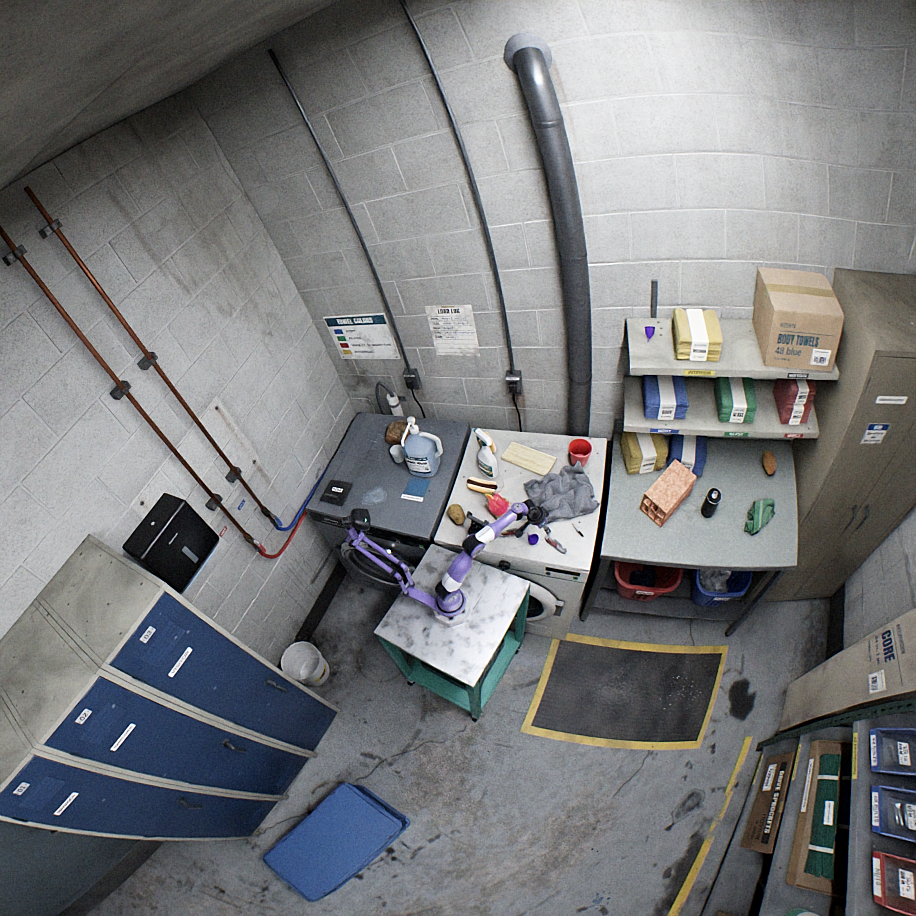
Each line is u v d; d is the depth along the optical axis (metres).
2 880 1.086
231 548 2.013
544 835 0.836
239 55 1.503
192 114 1.799
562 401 1.692
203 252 1.858
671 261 0.989
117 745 1.055
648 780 0.650
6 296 1.321
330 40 1.283
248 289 2.045
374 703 1.994
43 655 1.147
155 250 1.695
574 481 1.444
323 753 1.892
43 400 1.414
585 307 1.271
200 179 1.839
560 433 1.807
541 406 1.794
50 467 1.430
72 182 1.451
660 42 0.568
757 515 0.727
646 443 1.315
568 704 1.355
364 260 1.910
